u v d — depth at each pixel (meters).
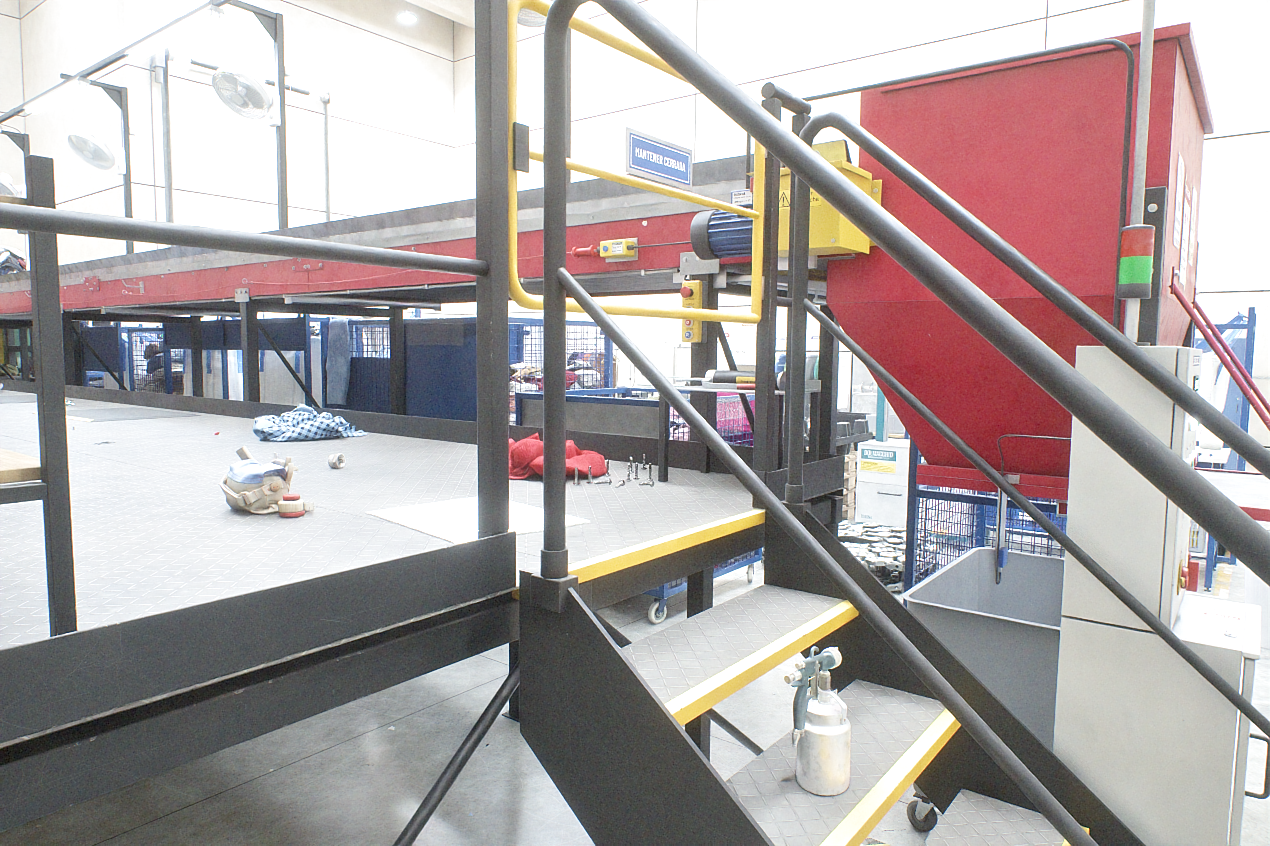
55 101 8.127
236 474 2.049
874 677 1.981
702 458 2.793
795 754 1.626
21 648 0.858
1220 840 1.609
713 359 2.853
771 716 3.519
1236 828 1.594
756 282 2.079
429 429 3.761
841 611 1.918
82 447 3.340
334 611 1.152
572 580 1.373
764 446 2.149
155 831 2.633
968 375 2.373
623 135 16.513
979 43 12.288
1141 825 1.693
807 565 2.072
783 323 14.591
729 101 1.104
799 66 14.090
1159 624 1.605
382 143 18.082
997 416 2.366
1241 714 1.578
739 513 2.106
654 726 1.269
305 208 16.754
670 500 2.281
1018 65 2.164
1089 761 1.746
